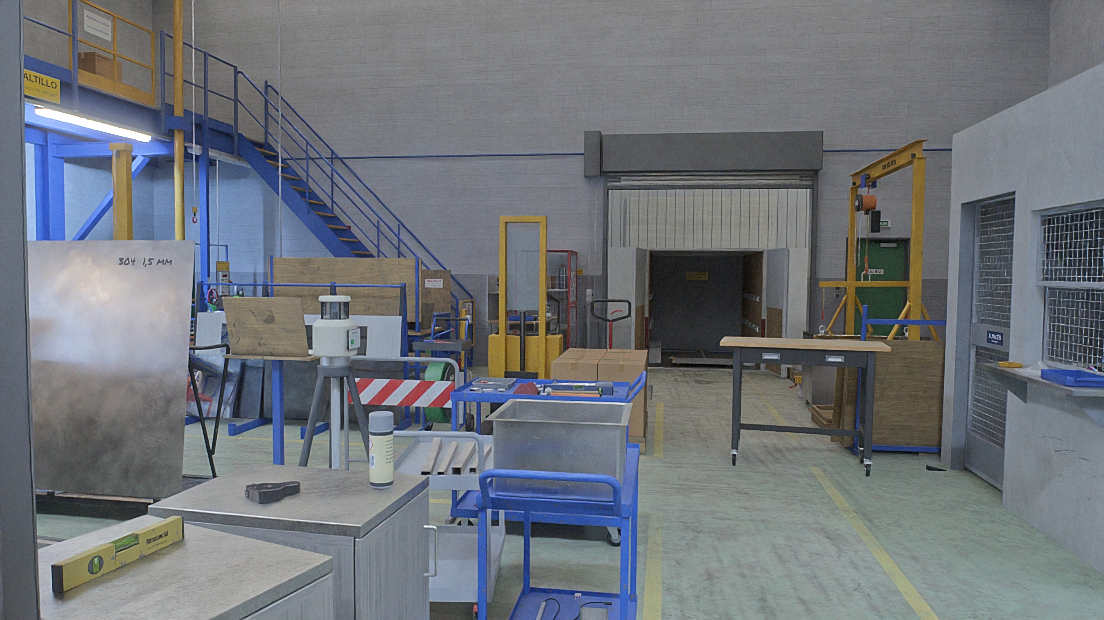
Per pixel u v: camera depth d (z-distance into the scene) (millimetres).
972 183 5321
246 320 4330
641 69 11025
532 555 3865
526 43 11265
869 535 4190
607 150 10827
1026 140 4514
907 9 10417
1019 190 4599
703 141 10613
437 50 11481
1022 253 4550
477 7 11351
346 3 11665
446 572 3273
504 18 11297
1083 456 3834
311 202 11468
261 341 4356
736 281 14286
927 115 10451
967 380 5586
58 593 1316
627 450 2950
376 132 11699
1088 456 3788
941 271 10531
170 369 4239
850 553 3917
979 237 5508
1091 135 3806
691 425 7228
